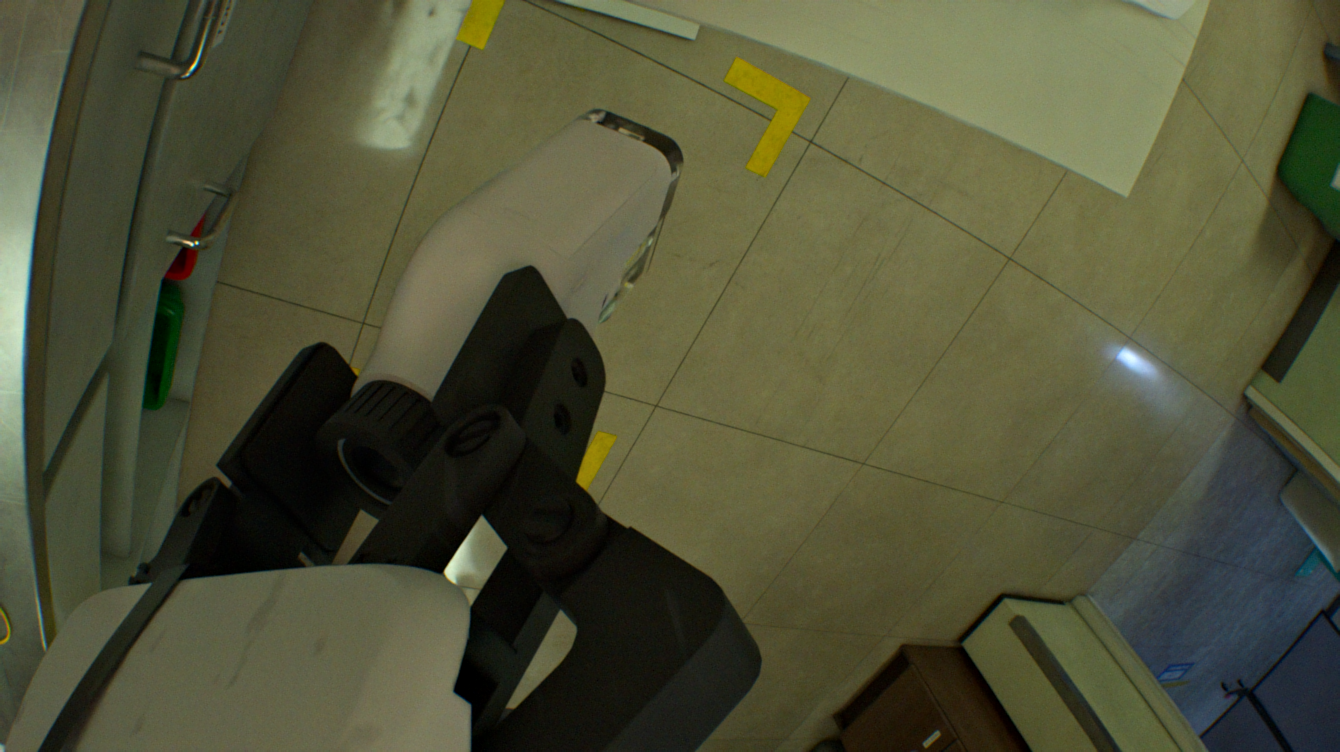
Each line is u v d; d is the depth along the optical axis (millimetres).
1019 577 2385
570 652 77
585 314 179
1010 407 1848
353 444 143
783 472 1745
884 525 1978
